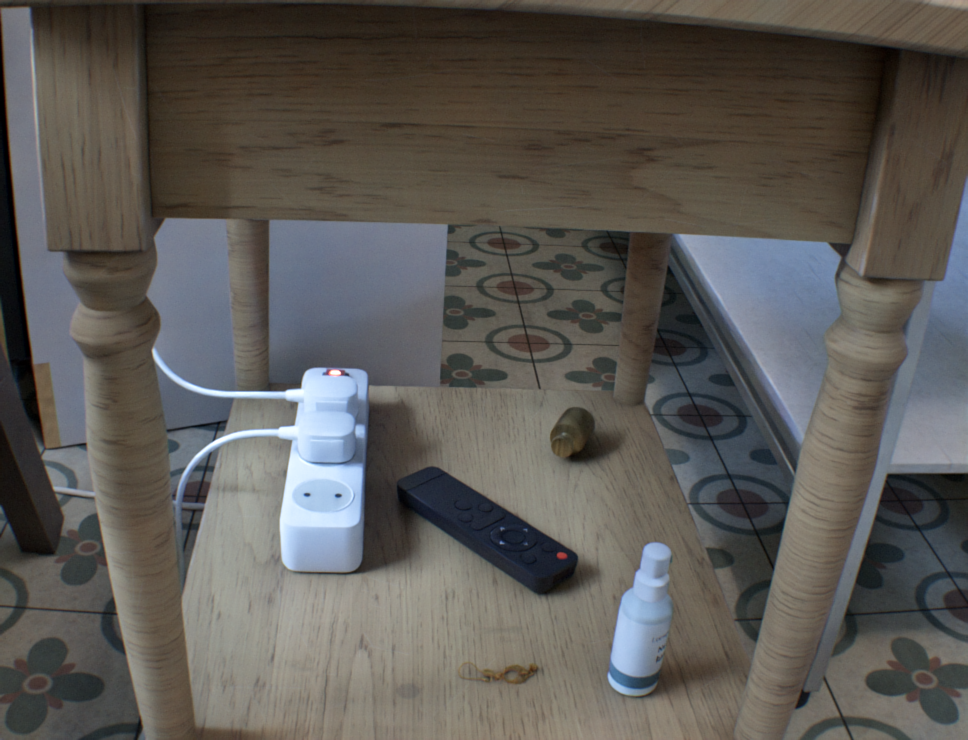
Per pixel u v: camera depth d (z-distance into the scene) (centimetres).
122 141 37.7
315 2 34.0
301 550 67.9
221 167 39.8
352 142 39.8
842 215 42.6
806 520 49.2
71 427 116.7
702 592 69.8
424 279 129.0
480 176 40.8
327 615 65.4
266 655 61.5
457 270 173.6
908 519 115.5
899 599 102.2
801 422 86.4
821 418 47.5
